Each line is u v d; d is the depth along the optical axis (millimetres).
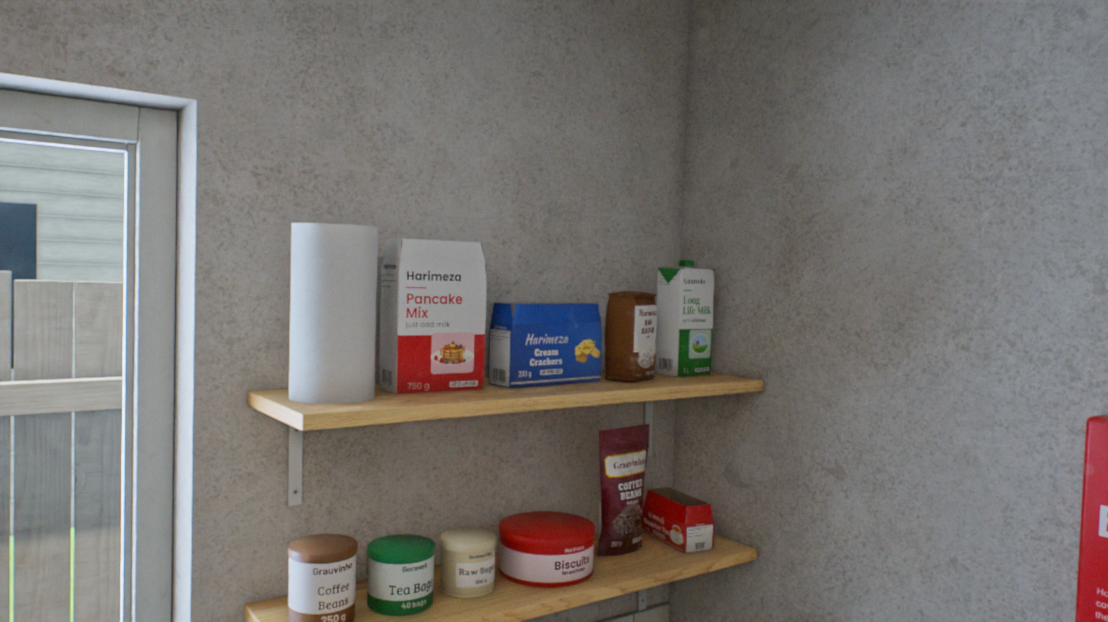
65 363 2454
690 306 1504
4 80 1039
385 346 1219
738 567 1548
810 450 1422
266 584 1215
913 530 1273
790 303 1455
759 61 1509
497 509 1443
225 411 1169
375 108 1276
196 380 1145
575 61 1492
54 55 1029
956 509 1220
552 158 1473
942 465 1237
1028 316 1140
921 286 1263
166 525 1226
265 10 1174
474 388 1251
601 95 1530
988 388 1183
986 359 1185
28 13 1011
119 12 1068
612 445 1445
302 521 1242
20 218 5639
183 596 1184
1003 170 1166
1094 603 1038
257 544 1205
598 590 1292
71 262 5862
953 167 1223
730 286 1564
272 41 1182
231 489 1179
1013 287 1156
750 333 1525
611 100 1545
